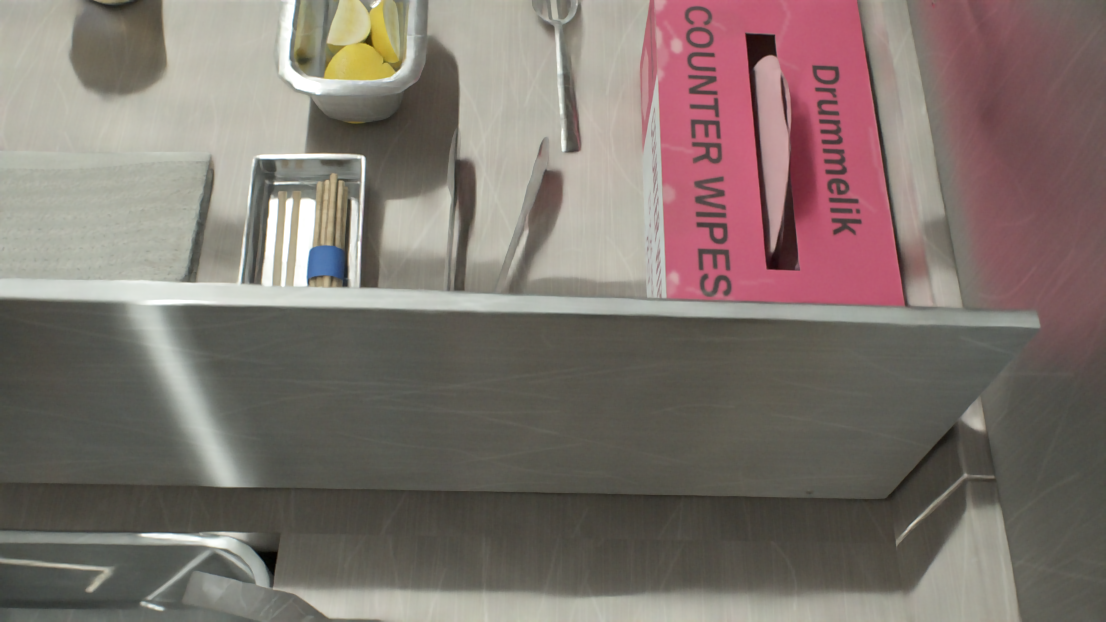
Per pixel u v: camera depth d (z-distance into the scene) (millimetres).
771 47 821
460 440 622
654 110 765
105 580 738
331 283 744
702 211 701
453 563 677
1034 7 571
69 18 858
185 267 746
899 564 698
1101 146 500
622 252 795
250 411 584
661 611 673
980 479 602
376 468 660
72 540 664
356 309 487
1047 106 554
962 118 663
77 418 590
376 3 885
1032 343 562
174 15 867
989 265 618
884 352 527
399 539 682
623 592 677
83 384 552
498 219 800
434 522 689
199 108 826
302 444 626
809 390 565
